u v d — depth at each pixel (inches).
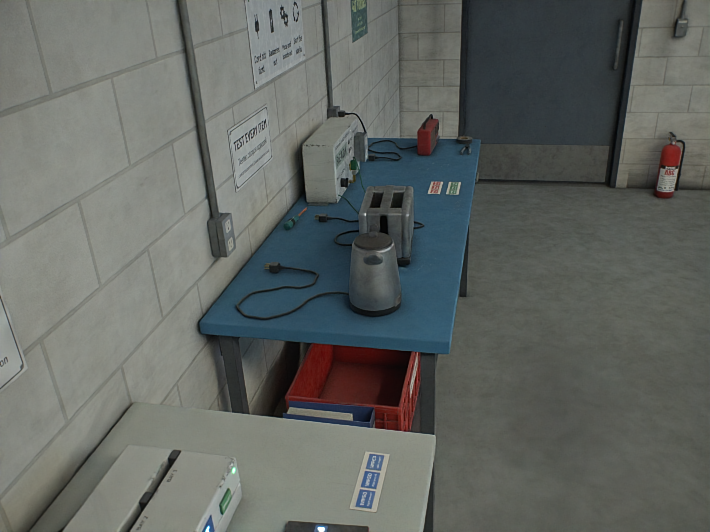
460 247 84.37
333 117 112.18
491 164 208.26
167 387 65.28
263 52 85.86
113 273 54.86
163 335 63.88
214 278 74.87
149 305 60.94
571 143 199.94
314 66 109.58
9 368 43.42
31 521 46.52
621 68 187.26
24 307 44.61
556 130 199.14
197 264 70.36
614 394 110.83
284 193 97.83
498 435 103.06
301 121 104.16
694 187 195.00
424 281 76.40
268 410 96.17
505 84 196.22
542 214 183.74
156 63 59.75
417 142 120.45
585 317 133.45
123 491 43.36
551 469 95.97
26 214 44.30
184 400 69.13
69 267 49.11
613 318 132.60
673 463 95.90
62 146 47.55
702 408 106.54
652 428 102.83
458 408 109.46
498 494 92.14
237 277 79.64
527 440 101.73
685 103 185.01
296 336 68.43
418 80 198.26
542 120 198.68
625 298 139.59
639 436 101.35
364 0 144.54
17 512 45.06
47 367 47.29
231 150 77.39
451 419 107.03
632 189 198.12
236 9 76.72
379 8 162.39
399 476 48.68
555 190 200.48
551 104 195.98
